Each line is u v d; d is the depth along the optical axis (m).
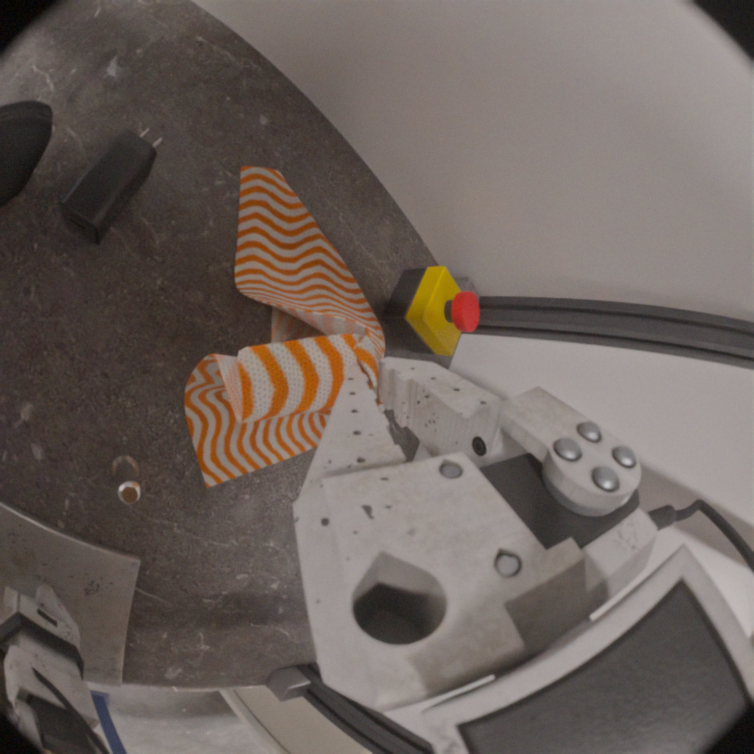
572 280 0.294
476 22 0.094
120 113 0.100
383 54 0.145
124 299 0.148
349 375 0.104
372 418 0.080
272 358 0.092
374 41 0.134
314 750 0.644
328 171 0.242
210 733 0.895
